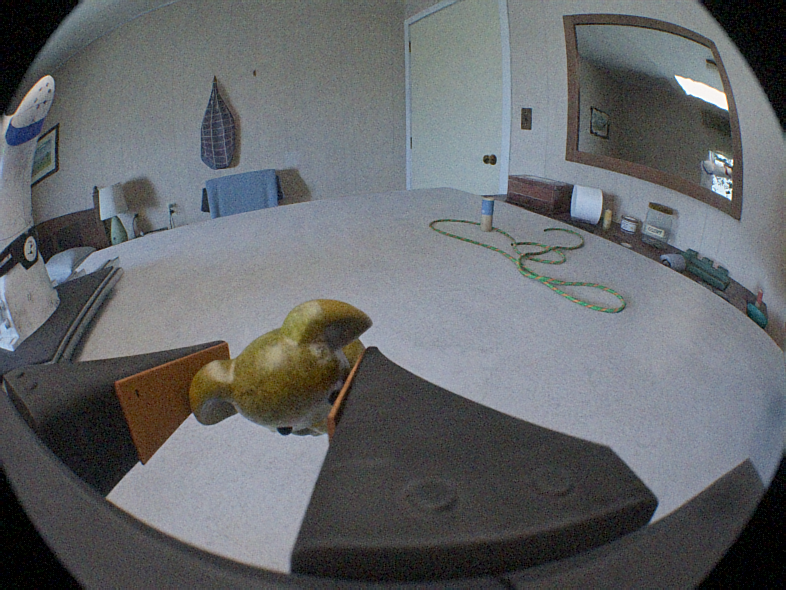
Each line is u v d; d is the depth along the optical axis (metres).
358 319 0.083
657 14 0.408
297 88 1.858
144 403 0.055
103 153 1.378
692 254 0.669
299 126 1.993
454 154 1.908
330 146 2.156
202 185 1.864
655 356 0.266
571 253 0.543
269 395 0.070
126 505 0.129
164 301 0.400
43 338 0.217
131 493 0.141
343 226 0.693
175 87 1.460
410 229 0.662
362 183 2.391
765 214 0.368
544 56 1.065
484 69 1.431
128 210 1.656
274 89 1.793
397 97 2.187
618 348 0.287
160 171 1.673
